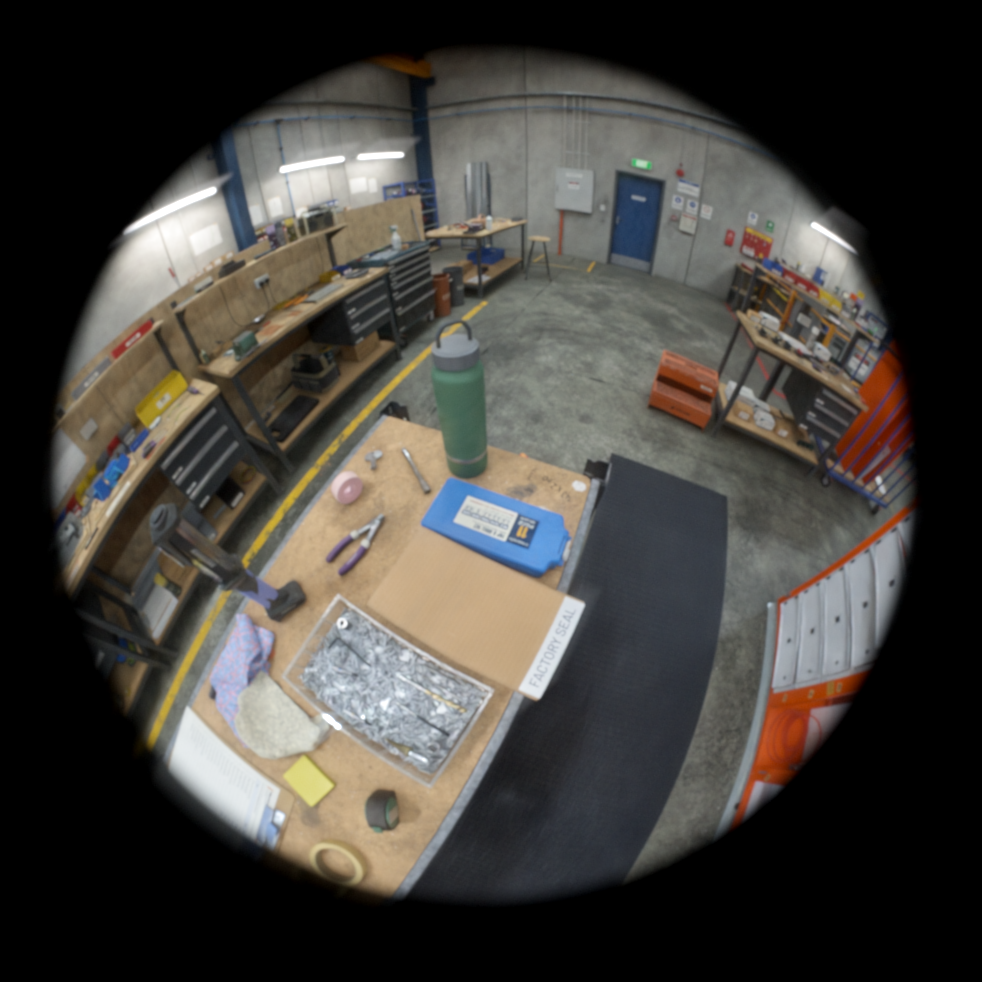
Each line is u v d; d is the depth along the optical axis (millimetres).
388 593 479
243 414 1991
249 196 2199
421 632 439
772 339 1367
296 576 567
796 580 1285
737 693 984
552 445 2048
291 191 2699
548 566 535
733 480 1808
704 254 3913
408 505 671
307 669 432
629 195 3819
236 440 1441
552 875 538
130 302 1524
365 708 401
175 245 1708
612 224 4366
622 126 2678
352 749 364
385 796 289
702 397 2256
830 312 2879
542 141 3474
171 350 1225
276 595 479
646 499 1761
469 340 499
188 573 1268
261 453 2135
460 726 386
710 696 1016
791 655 863
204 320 1377
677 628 1267
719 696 1003
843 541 1355
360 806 292
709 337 3190
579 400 2326
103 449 912
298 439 1976
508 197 4698
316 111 1992
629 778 839
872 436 1176
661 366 2092
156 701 866
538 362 2658
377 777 334
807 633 826
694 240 3817
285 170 2216
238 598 1413
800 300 2496
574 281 4162
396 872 205
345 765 342
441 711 411
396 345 2643
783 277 1129
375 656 452
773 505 1649
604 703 1102
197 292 1103
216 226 2062
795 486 1729
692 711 985
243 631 448
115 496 776
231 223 2219
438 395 543
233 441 1426
